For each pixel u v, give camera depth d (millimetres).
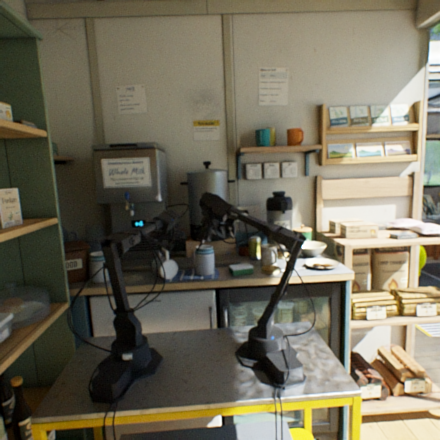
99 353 1245
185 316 1470
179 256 1781
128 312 1086
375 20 1858
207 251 1462
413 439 1677
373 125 1909
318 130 1937
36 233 1306
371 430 1746
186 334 1363
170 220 1276
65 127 1870
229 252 1750
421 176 2006
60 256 1324
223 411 953
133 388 1030
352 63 1888
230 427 1377
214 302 1467
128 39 1815
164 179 1782
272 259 1560
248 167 1918
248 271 1477
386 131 1919
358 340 2156
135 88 1853
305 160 1952
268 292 1470
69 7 1766
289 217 1778
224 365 1132
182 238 1421
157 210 1784
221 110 1895
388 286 1915
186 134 1906
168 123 1892
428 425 1763
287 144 1826
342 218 2026
